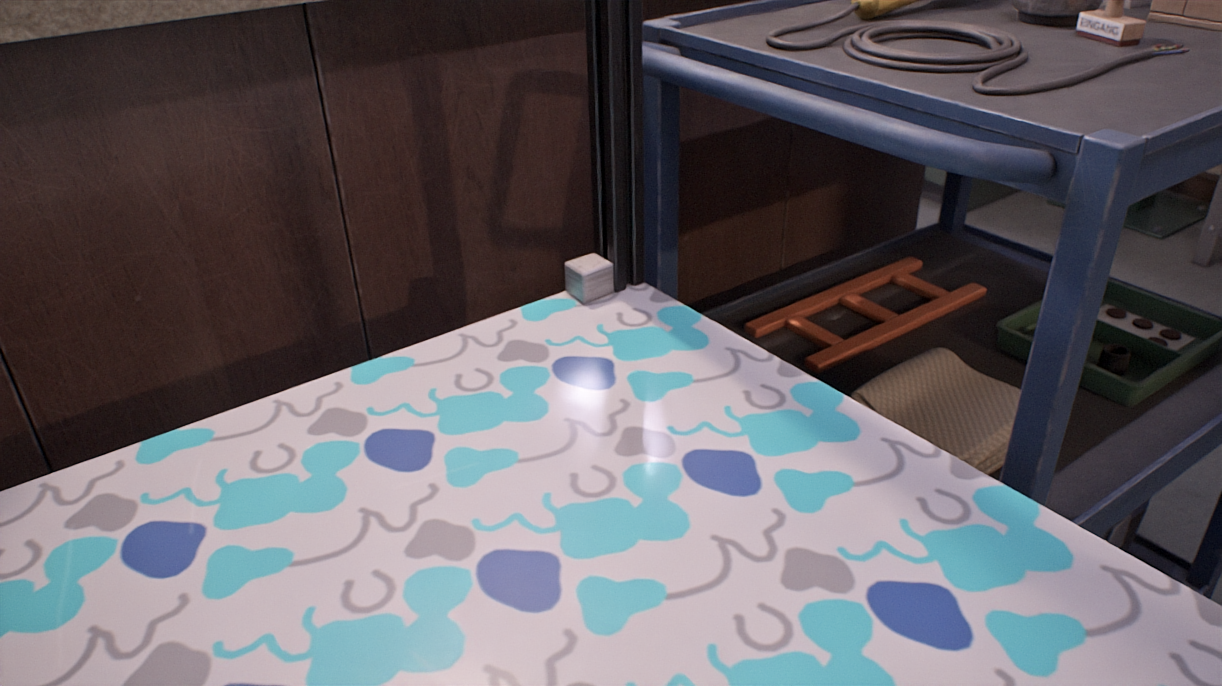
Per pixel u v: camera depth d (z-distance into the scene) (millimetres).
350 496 529
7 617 455
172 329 817
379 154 865
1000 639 430
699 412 593
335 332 913
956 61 742
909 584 461
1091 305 616
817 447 559
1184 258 2365
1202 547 1160
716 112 1092
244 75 766
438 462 555
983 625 438
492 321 703
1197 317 1050
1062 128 585
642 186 708
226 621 450
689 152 1093
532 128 952
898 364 943
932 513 506
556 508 516
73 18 654
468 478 541
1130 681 408
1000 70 739
